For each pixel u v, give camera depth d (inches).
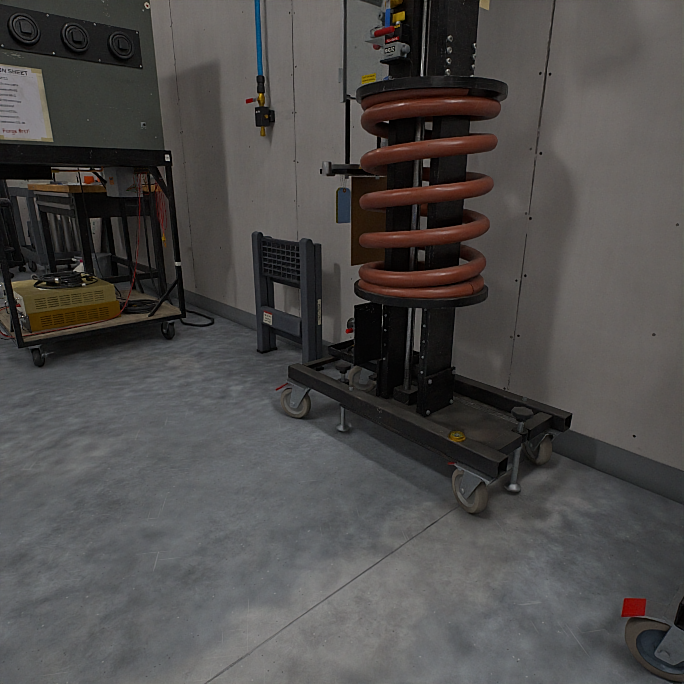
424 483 57.91
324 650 37.34
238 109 103.26
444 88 46.97
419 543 48.34
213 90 109.03
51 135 84.29
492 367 69.26
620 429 57.76
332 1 77.68
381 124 57.87
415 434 55.11
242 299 118.38
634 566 45.55
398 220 60.10
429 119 60.35
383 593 42.49
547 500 54.89
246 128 102.49
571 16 52.79
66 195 125.78
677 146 48.15
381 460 62.64
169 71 122.41
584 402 60.34
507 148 61.10
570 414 57.25
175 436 68.40
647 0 47.59
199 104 114.80
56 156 84.89
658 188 50.03
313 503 54.28
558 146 56.49
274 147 96.64
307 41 83.70
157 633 38.71
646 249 51.95
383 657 36.80
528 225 61.06
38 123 82.69
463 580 43.89
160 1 118.61
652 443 55.43
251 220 108.25
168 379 87.94
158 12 120.46
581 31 52.36
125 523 51.08
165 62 123.01
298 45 85.57
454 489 54.18
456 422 59.46
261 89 92.55
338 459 62.84
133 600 41.74
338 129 82.44
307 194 92.00
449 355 61.93
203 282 132.31
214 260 125.03
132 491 56.32
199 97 114.15
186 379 87.96
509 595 42.32
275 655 36.94
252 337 111.53
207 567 45.30
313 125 86.87
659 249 51.06
